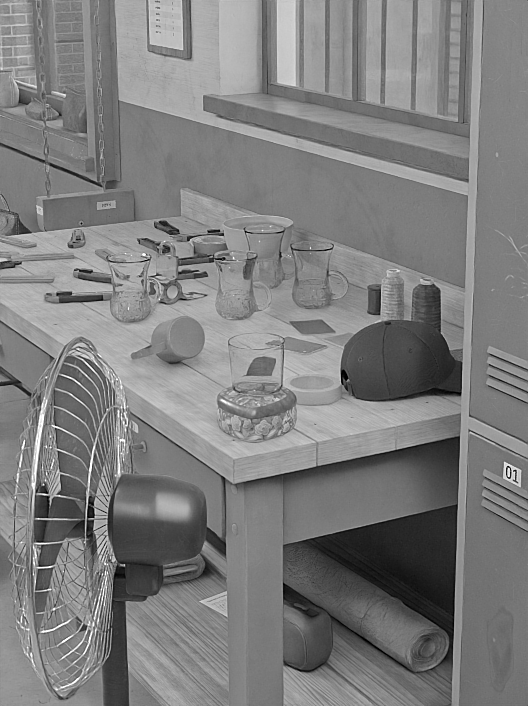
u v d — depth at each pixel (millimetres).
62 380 1704
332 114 3430
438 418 2453
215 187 3879
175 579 3278
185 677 2883
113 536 1681
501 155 2067
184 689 2839
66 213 4263
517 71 2010
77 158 4706
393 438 2417
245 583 2397
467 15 3036
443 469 2559
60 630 3589
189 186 4016
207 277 3374
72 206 4267
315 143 3398
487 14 2049
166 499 1684
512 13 2001
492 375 2155
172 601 3196
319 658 2878
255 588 2407
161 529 1675
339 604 3047
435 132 3154
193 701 2797
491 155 2087
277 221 3486
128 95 4285
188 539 1683
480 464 2220
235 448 2321
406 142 3027
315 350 2810
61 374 1632
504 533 2191
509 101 2034
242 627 2431
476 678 2313
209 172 3897
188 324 2700
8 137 5138
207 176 3911
